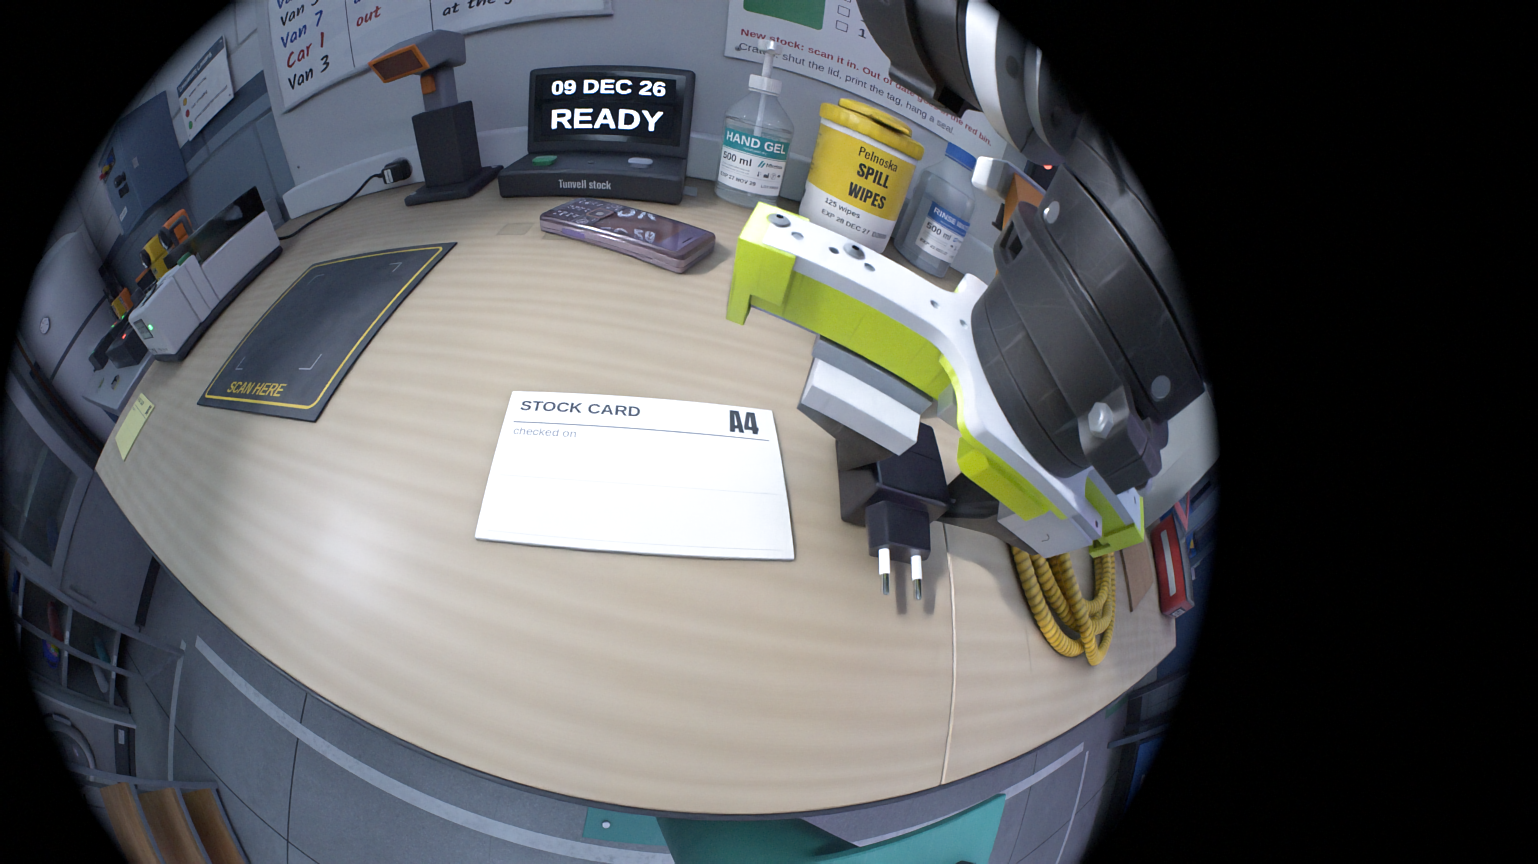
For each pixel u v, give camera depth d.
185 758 0.534
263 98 0.221
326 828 0.587
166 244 0.251
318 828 0.579
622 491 0.160
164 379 0.233
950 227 0.240
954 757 0.095
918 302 0.068
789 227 0.078
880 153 0.197
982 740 0.095
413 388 0.192
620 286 0.235
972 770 0.088
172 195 0.309
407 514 0.156
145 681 0.616
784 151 0.260
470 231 0.291
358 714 0.113
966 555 0.144
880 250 0.295
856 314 0.079
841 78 0.206
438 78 0.224
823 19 0.138
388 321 0.225
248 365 0.215
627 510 0.156
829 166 0.246
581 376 0.194
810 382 0.104
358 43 0.186
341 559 0.145
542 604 0.139
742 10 0.165
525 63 0.272
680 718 0.119
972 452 0.067
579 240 0.269
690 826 0.344
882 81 0.182
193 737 0.600
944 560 0.144
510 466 0.165
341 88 0.256
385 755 0.747
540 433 0.174
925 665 0.120
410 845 0.616
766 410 0.182
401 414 0.183
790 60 0.211
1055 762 0.467
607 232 0.250
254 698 0.754
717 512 0.155
